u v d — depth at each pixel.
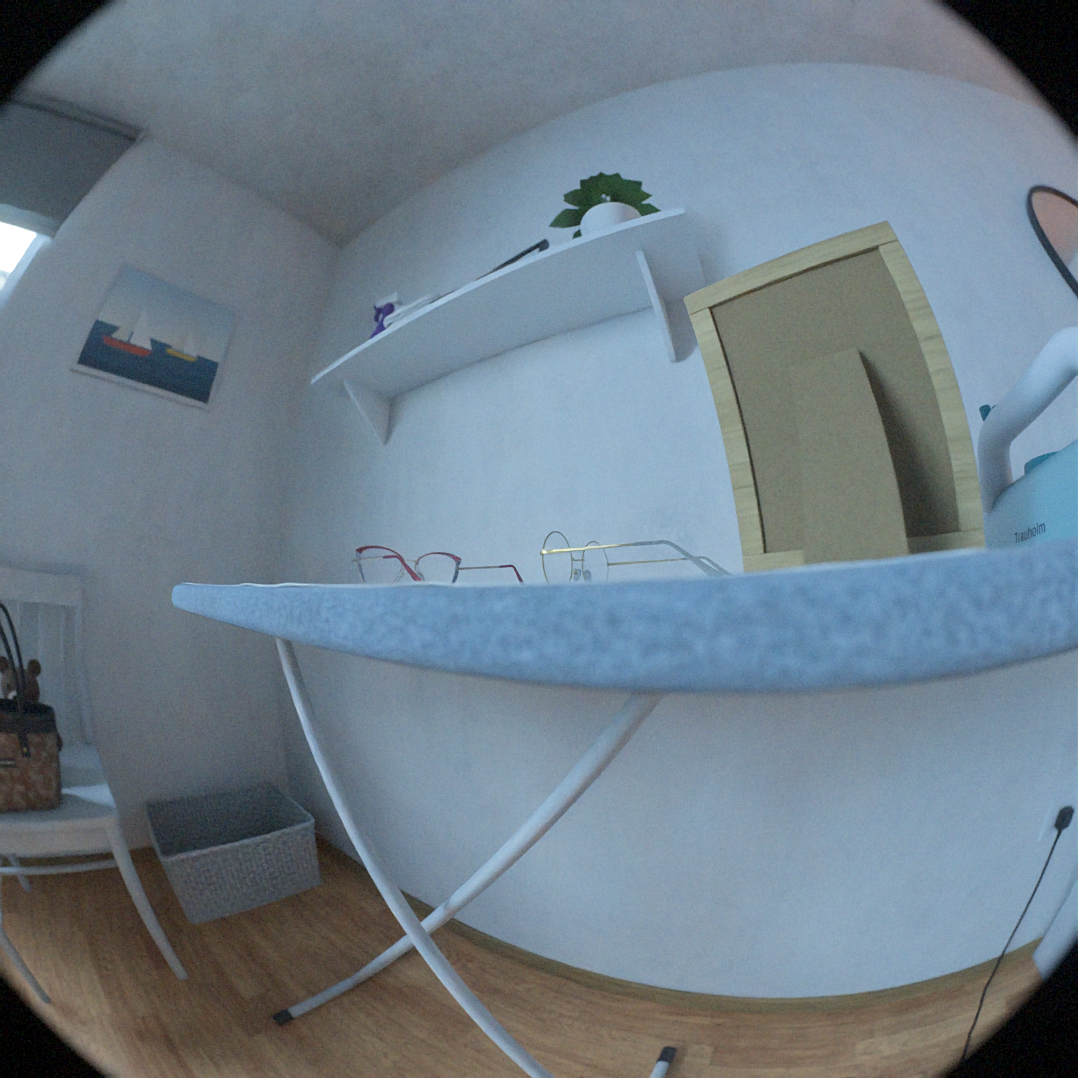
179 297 0.836
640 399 0.637
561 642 0.100
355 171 1.036
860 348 0.142
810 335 0.161
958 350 0.342
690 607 0.085
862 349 0.141
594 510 0.658
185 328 0.878
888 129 0.327
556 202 0.803
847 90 0.357
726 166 0.571
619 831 0.550
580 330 0.716
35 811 0.196
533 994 0.466
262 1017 0.255
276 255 1.156
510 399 0.780
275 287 1.177
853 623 0.065
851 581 0.068
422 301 0.730
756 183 0.536
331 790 0.379
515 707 0.685
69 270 0.463
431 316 0.673
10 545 0.433
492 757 0.695
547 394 0.736
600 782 0.583
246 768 0.981
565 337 0.732
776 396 0.183
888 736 0.368
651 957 0.456
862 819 0.355
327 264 1.384
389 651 0.134
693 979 0.401
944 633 0.052
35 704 0.300
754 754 0.470
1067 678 0.182
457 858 0.704
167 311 0.809
